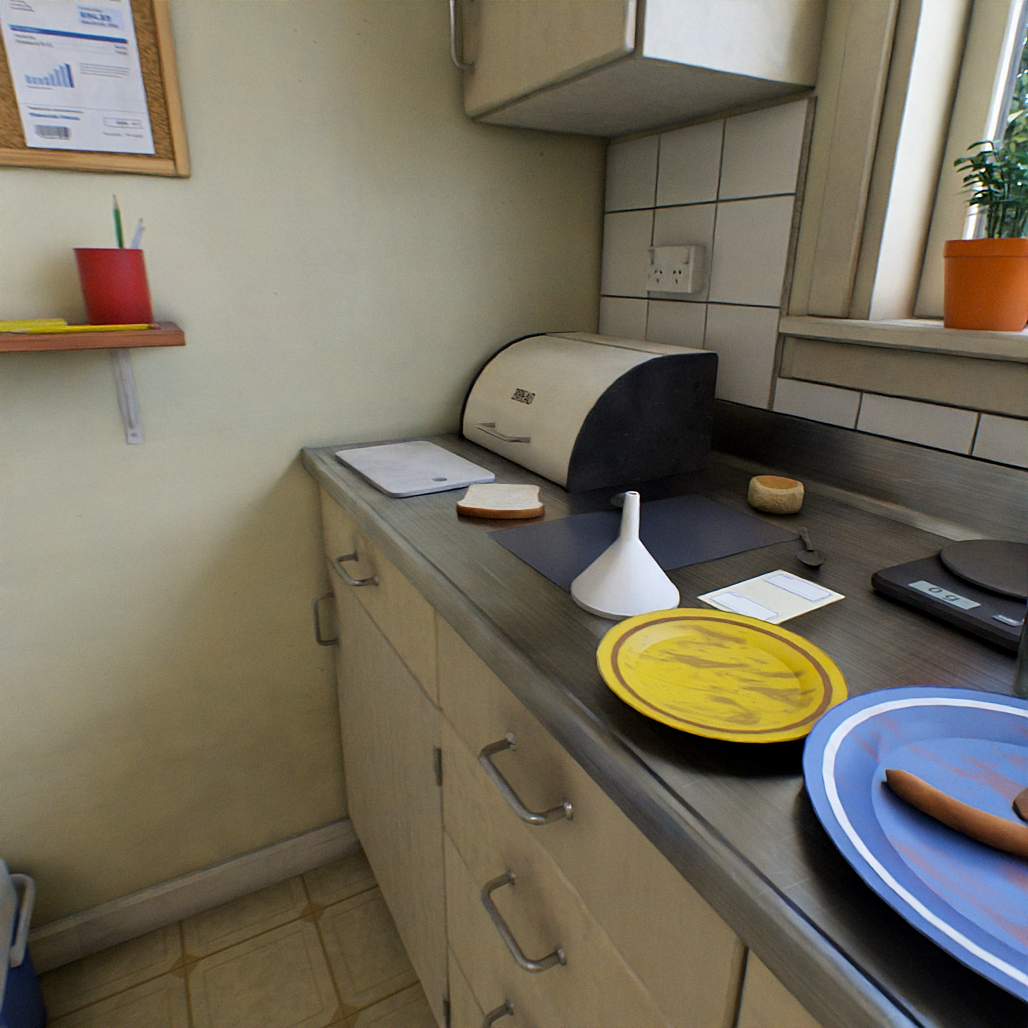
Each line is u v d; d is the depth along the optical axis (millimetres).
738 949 404
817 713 476
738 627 591
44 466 1025
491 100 1062
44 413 1006
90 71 908
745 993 402
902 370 863
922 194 888
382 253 1168
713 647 576
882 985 311
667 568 736
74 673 1131
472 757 744
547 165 1263
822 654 545
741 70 858
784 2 859
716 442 1163
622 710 502
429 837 941
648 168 1216
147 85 943
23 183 918
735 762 450
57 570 1074
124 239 990
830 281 931
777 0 853
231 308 1083
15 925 1064
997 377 769
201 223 1029
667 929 463
